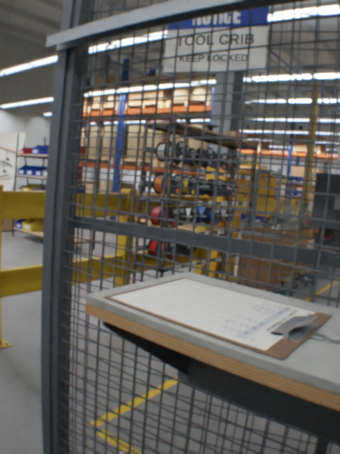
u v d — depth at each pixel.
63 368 1.282
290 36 11.532
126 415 1.876
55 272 1.230
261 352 0.479
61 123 1.181
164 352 0.824
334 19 8.955
